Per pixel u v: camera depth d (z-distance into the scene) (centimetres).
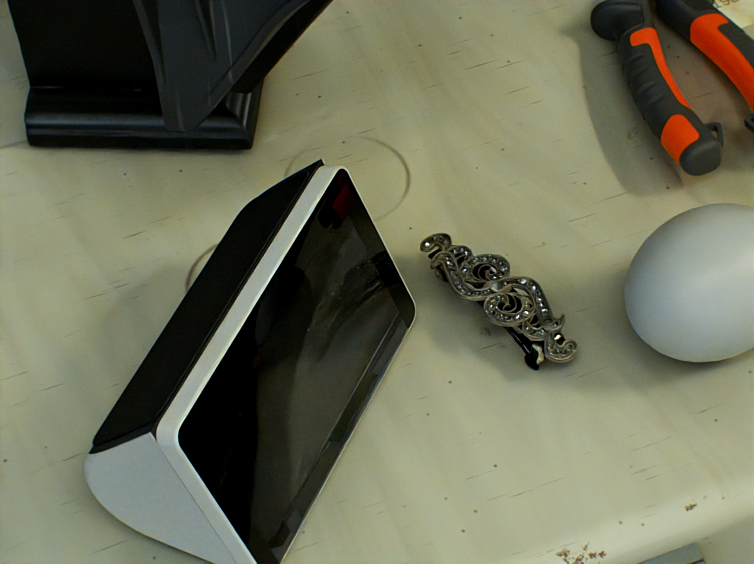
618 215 88.4
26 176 91.1
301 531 78.3
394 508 78.8
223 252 80.4
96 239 88.5
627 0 93.9
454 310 85.2
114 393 82.9
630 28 92.9
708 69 94.1
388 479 79.7
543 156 90.9
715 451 80.1
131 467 73.8
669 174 89.9
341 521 78.5
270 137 92.2
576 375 82.8
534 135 91.7
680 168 90.1
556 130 91.9
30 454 81.1
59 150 92.1
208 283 78.8
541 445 80.6
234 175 90.7
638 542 78.2
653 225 88.0
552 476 79.6
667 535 78.5
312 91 94.0
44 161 91.7
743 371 82.6
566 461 80.0
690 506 78.7
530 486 79.3
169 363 75.1
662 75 90.3
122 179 90.8
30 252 88.1
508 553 77.3
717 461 79.8
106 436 74.6
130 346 84.5
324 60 95.4
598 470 79.7
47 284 86.9
